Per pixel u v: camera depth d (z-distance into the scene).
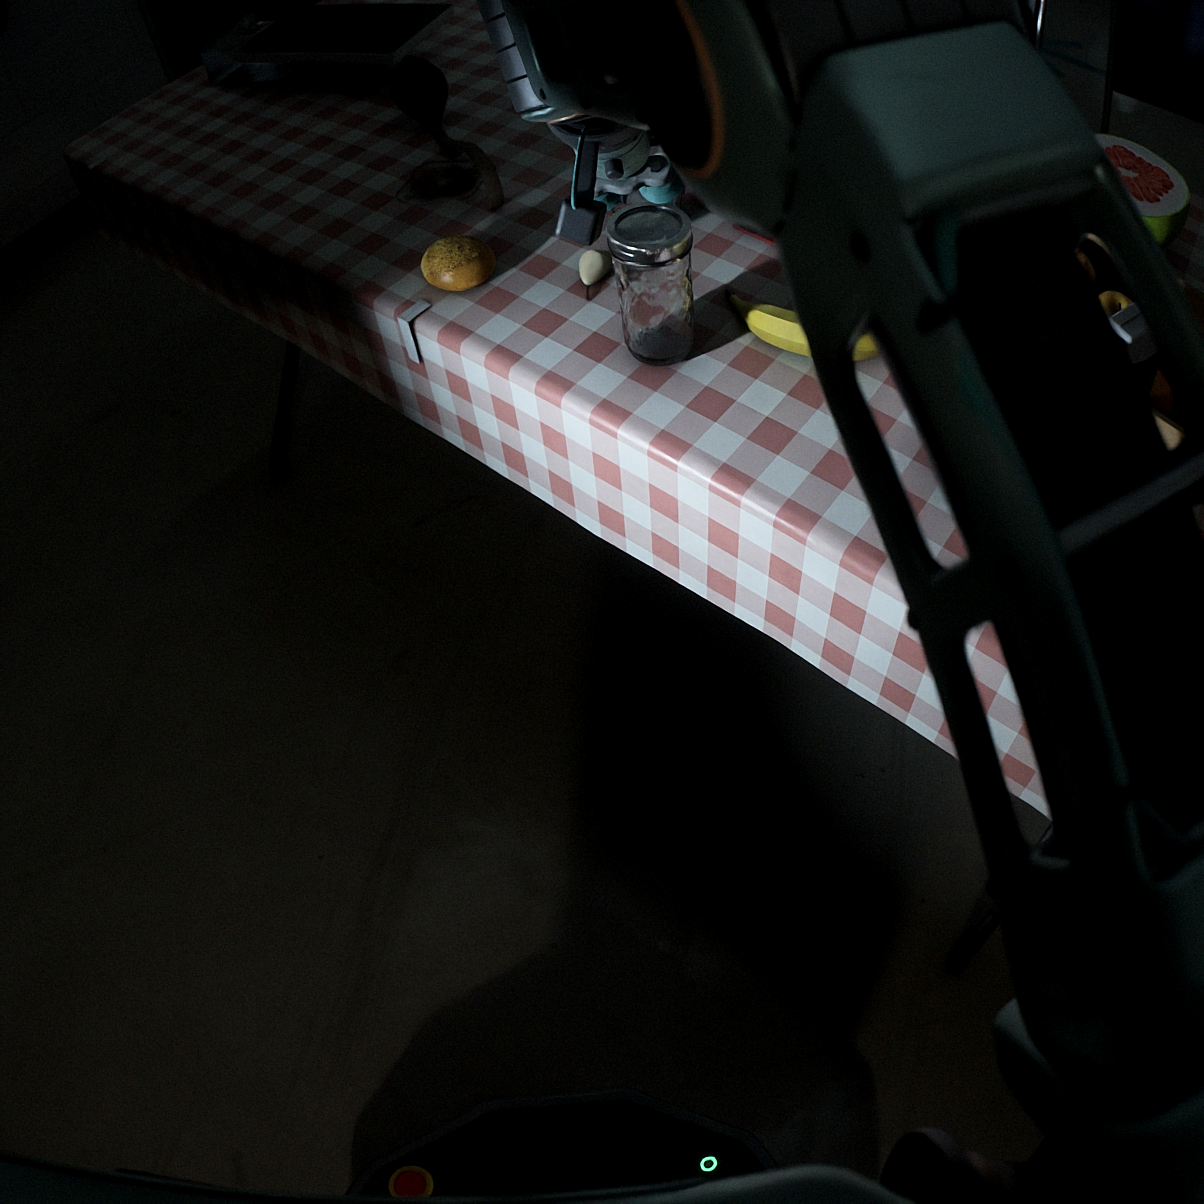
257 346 2.295
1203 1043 0.111
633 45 0.238
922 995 1.029
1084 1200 0.142
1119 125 2.142
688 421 0.822
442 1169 0.853
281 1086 1.181
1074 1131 0.127
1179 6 1.089
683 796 1.342
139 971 1.345
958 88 0.177
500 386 0.947
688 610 1.552
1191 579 0.150
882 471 0.215
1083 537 0.155
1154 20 1.141
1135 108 2.183
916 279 0.171
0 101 2.575
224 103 1.501
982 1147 0.845
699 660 1.486
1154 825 0.132
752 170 0.213
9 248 2.808
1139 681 0.150
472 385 0.989
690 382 0.852
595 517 0.956
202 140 1.423
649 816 1.336
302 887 1.393
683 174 0.255
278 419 1.918
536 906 1.289
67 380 2.406
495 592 1.674
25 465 2.222
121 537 1.983
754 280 0.922
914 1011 1.018
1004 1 0.182
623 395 0.861
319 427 2.056
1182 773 0.141
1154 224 0.726
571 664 1.543
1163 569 0.152
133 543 1.963
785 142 0.197
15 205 2.761
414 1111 1.120
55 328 2.588
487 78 1.342
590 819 1.359
